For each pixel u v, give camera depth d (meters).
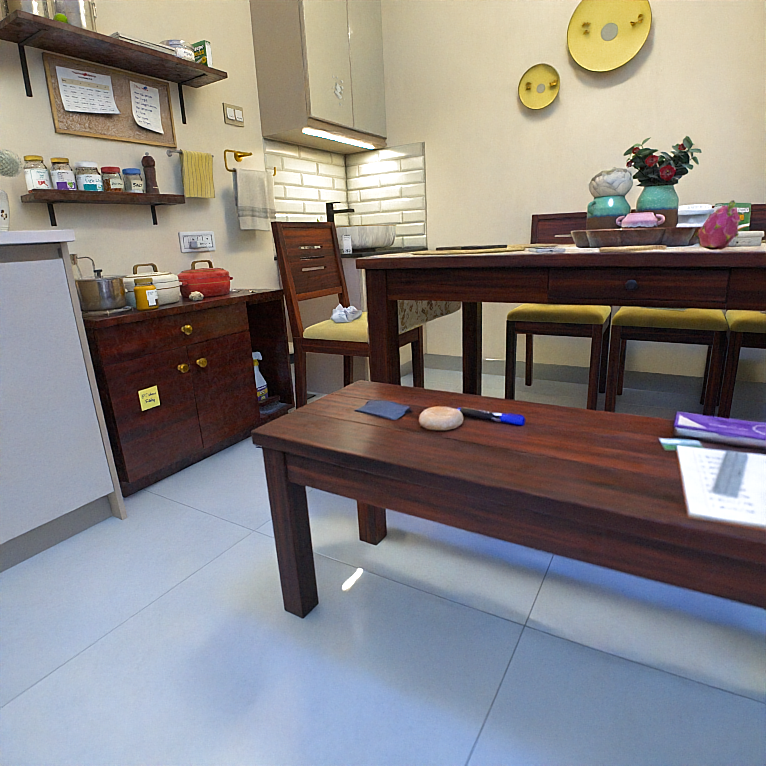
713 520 0.586
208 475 1.775
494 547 1.285
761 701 0.804
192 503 1.582
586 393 2.473
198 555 1.308
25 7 1.346
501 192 2.588
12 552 1.274
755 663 0.880
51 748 0.783
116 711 0.853
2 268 1.147
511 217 2.597
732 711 0.792
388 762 0.752
